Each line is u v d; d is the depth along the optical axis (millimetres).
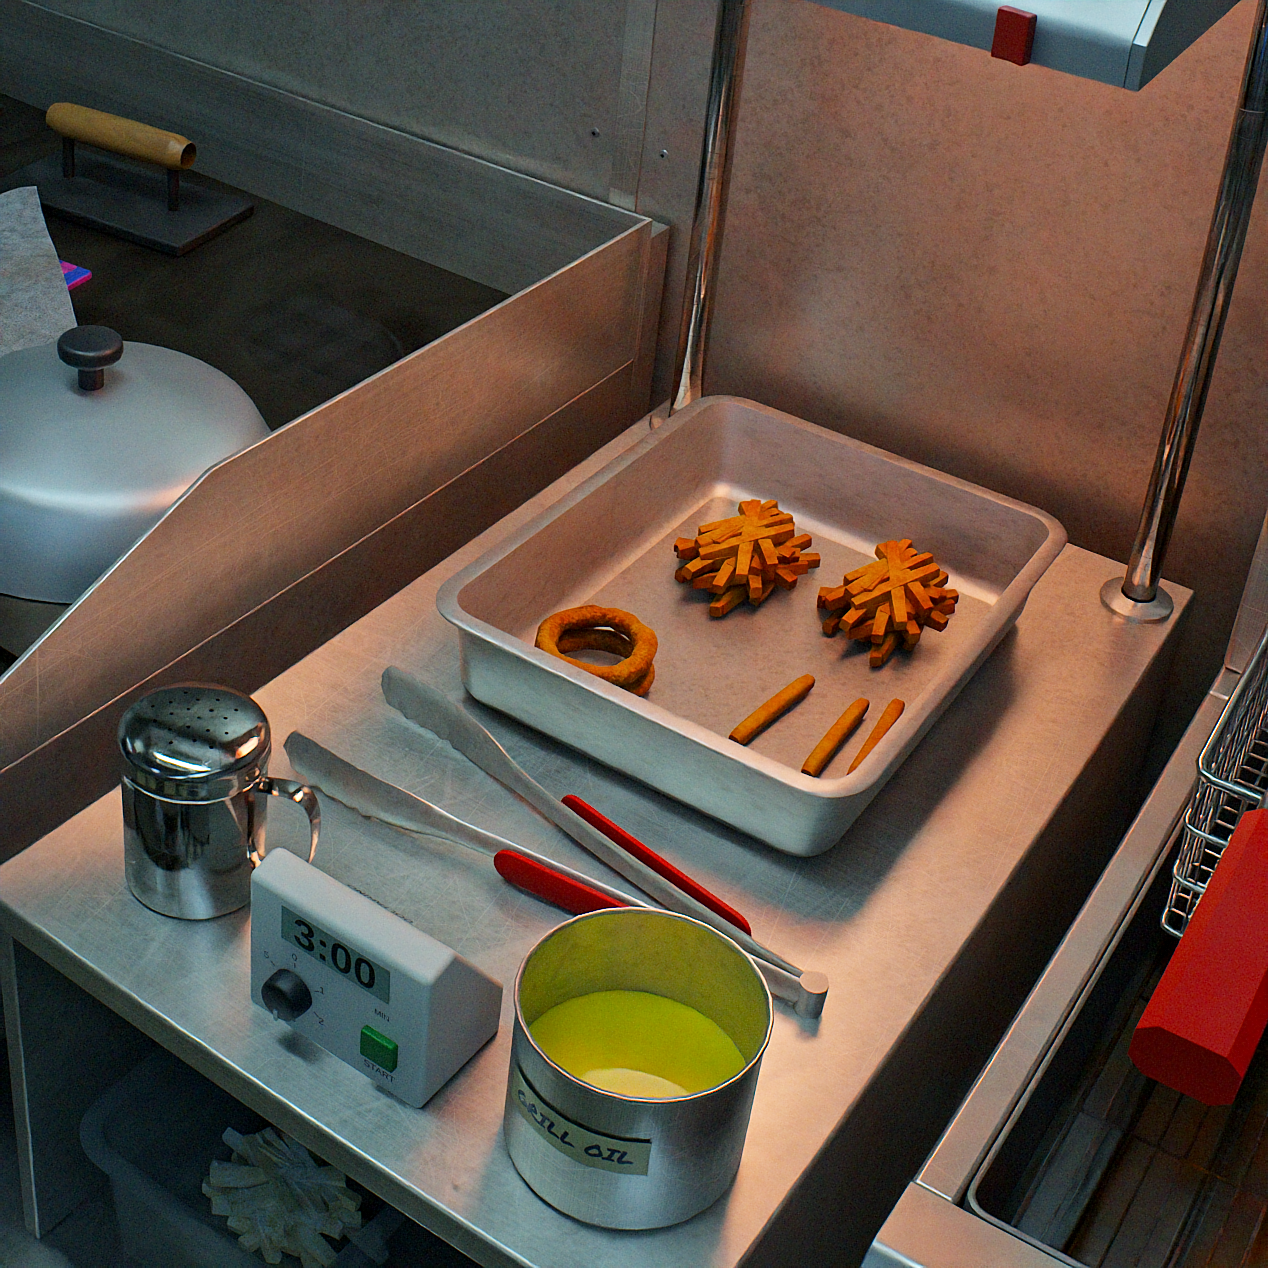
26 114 1719
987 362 1268
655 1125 684
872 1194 886
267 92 1554
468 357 1200
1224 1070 512
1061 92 1189
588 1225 711
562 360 1305
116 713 992
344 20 1533
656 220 1401
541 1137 708
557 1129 699
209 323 1373
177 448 1094
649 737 948
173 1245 914
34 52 1720
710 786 934
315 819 852
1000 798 974
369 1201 1006
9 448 1076
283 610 1101
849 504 1201
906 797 973
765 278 1357
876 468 1185
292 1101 760
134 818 845
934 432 1305
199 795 825
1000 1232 673
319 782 947
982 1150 711
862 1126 811
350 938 756
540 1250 699
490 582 1047
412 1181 726
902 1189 955
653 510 1197
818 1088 785
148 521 1054
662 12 1353
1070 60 686
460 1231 710
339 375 1315
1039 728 1032
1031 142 1210
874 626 1075
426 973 737
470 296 1446
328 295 1430
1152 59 678
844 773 986
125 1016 814
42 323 1340
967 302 1266
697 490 1240
